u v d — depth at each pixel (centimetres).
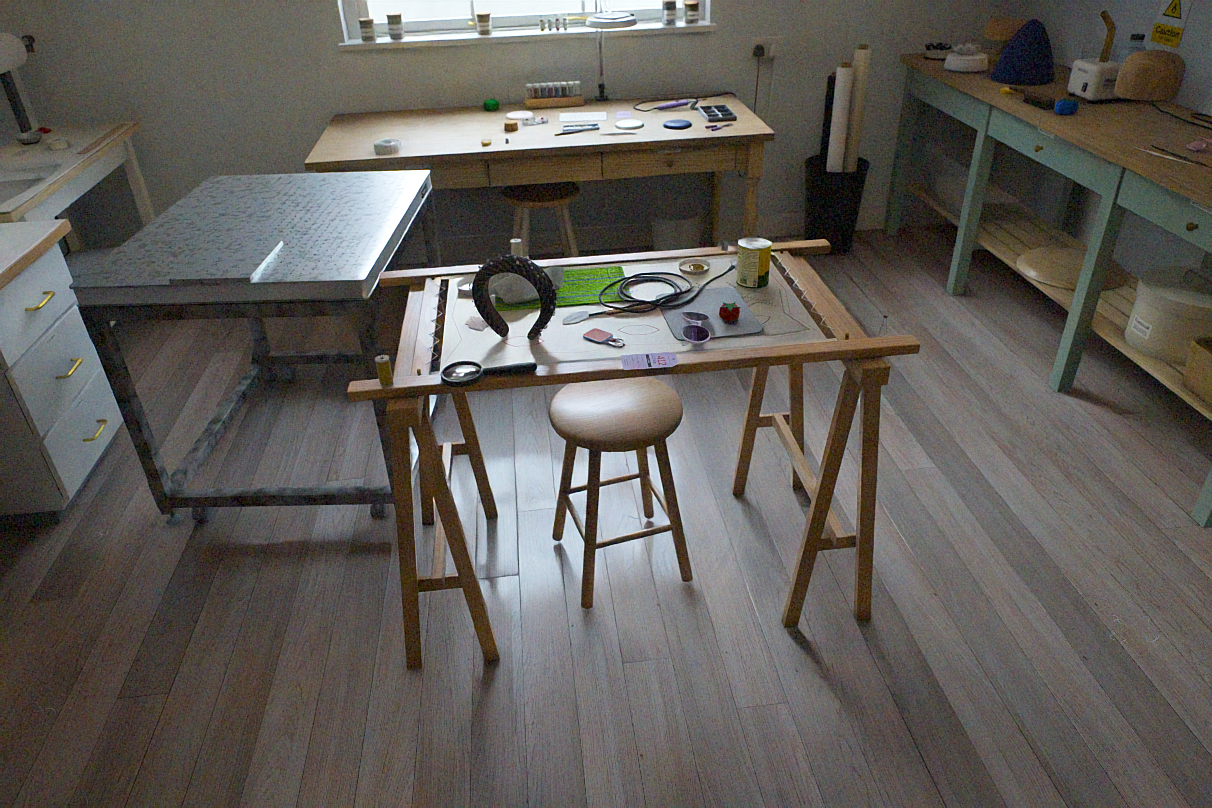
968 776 178.6
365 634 217.4
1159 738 184.8
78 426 263.6
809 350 172.0
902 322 352.5
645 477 237.0
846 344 173.6
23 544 251.4
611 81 388.7
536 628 217.2
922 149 422.4
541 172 333.5
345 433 295.9
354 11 370.8
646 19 389.2
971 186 348.2
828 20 385.3
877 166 424.4
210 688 204.5
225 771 185.3
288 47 366.3
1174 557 231.5
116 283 214.3
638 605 222.8
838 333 179.2
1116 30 330.6
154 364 342.7
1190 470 263.2
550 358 174.0
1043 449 274.9
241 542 249.1
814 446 280.4
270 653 213.1
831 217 402.5
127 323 375.3
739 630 214.4
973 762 181.3
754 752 185.0
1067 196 355.0
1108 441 277.6
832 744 186.0
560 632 215.8
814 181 397.9
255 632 219.2
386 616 222.4
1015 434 282.4
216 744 191.1
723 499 258.6
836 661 205.2
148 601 229.8
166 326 371.5
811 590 225.4
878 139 417.2
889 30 390.6
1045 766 180.0
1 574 240.7
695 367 169.8
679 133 334.9
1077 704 192.7
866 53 372.9
